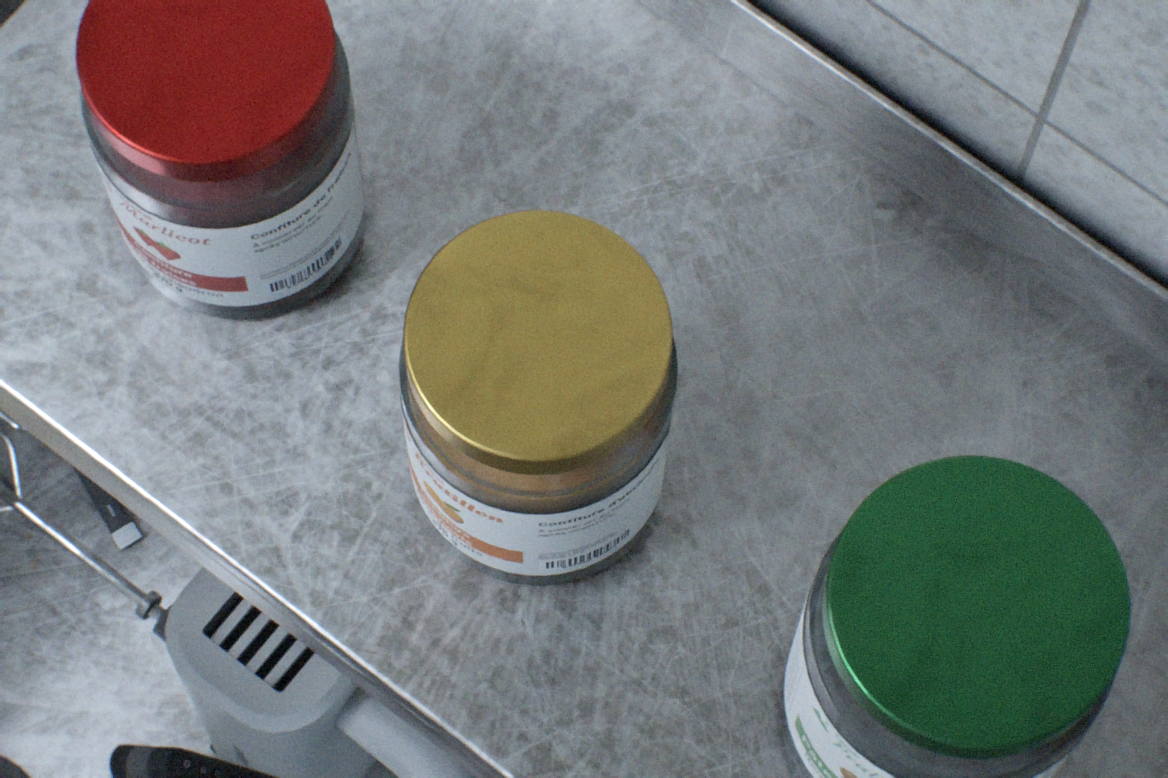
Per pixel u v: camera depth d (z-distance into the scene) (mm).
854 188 870
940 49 808
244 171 761
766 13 862
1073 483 839
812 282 859
